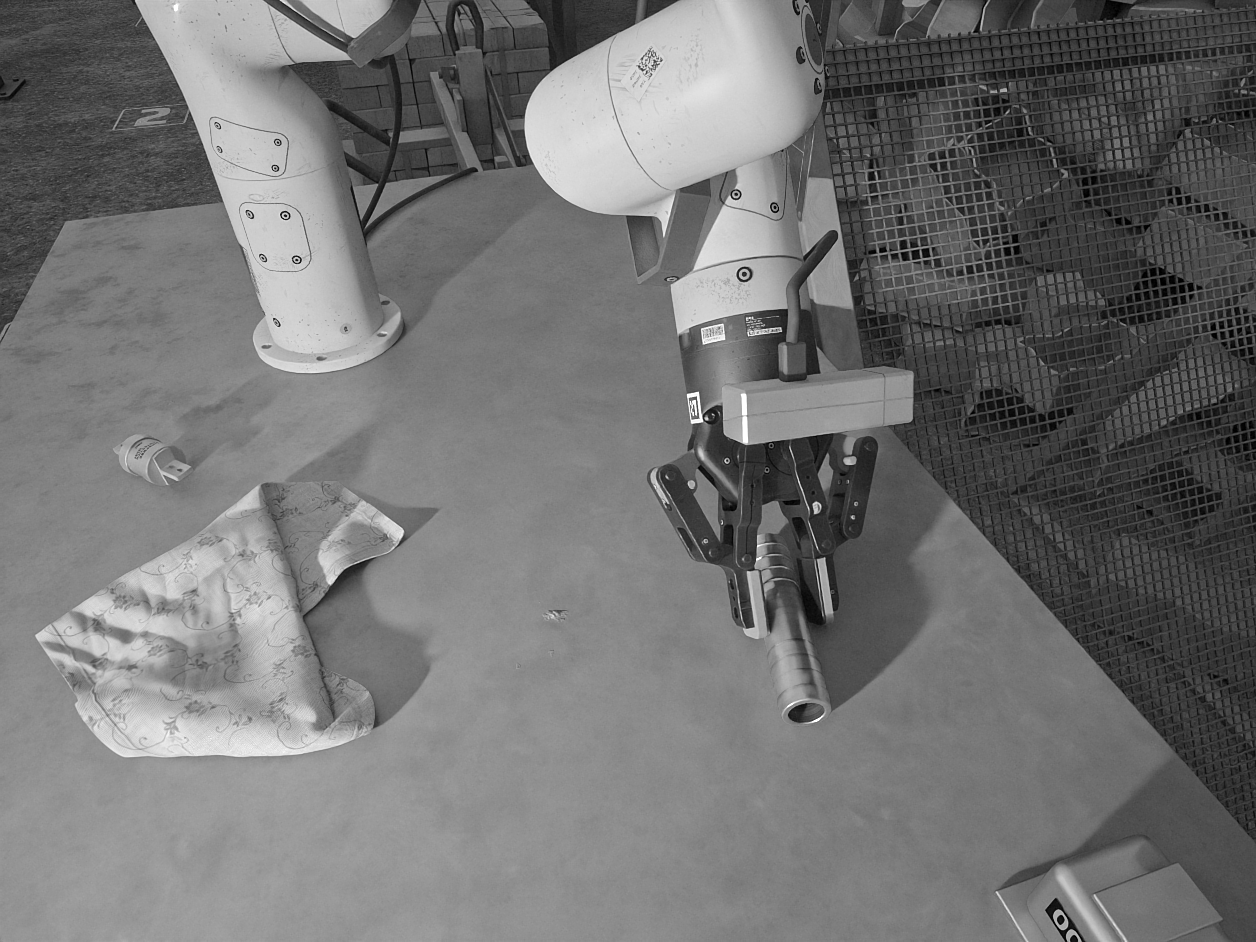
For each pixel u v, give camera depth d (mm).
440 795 389
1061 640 454
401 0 520
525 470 569
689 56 333
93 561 507
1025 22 1863
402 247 835
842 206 2270
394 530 518
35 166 3195
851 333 769
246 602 467
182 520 534
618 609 474
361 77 2249
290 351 669
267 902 353
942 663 444
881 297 2002
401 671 443
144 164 3200
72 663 441
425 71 2285
